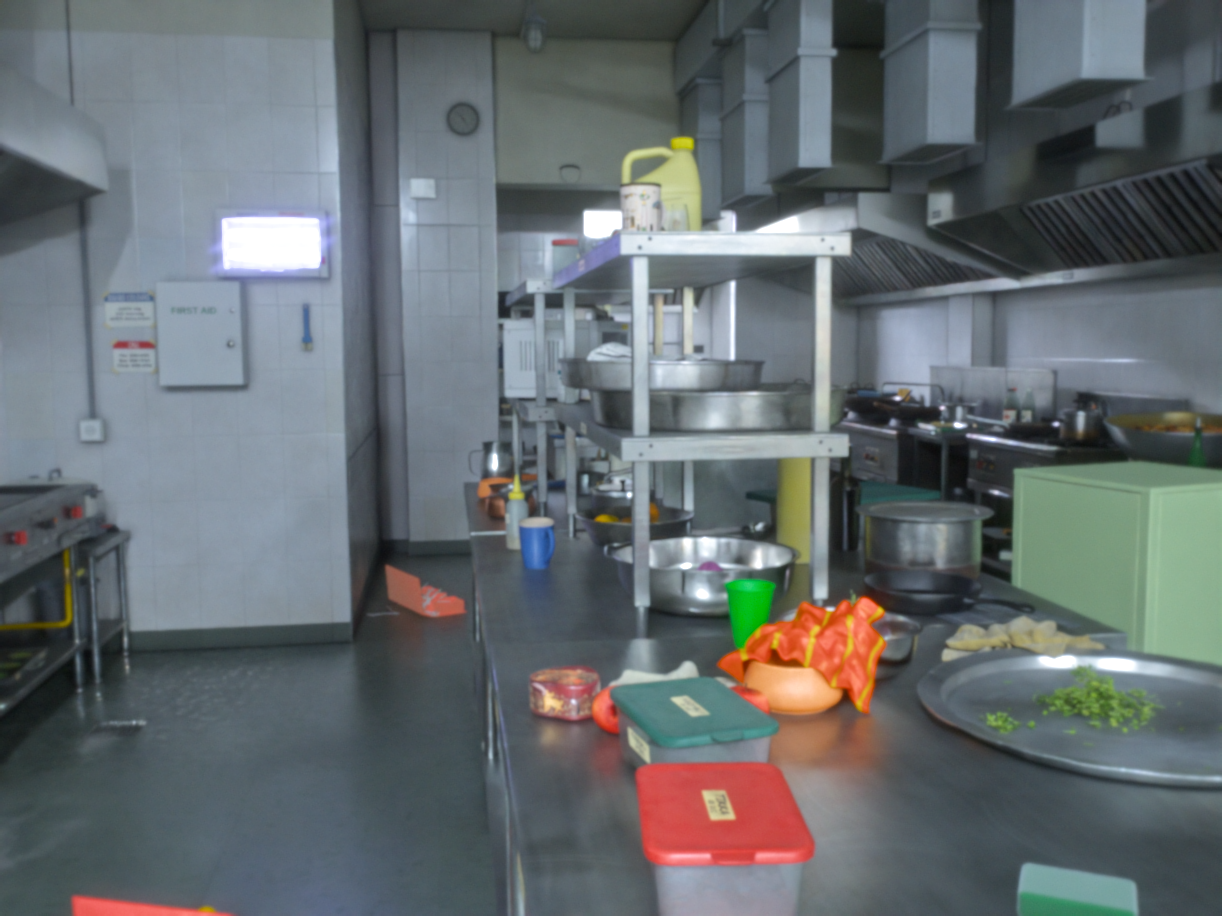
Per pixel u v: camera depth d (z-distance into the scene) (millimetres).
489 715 3235
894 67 5382
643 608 2034
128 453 5141
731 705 1312
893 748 1403
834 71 7777
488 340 7507
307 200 5151
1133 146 4392
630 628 2166
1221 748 1388
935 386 7914
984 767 1338
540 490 3397
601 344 3693
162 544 5199
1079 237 5833
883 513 2589
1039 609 2291
